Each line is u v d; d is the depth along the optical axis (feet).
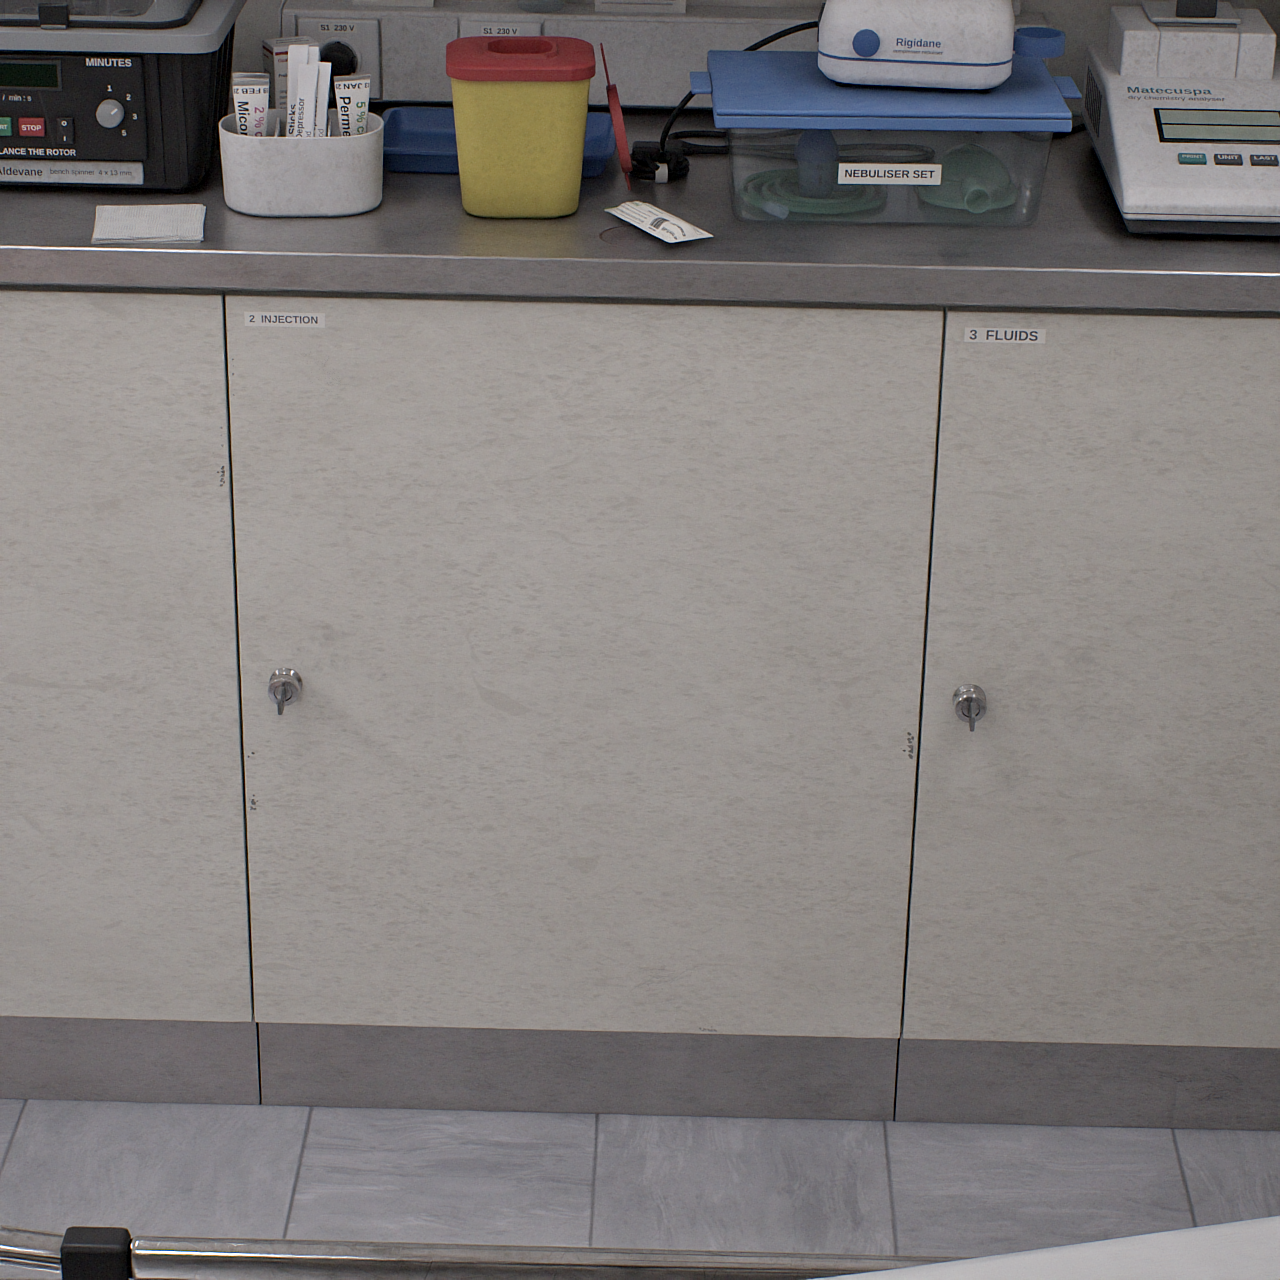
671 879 10.278
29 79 9.636
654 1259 6.380
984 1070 10.667
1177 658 9.902
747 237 9.560
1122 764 10.063
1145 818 10.144
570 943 10.388
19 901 10.367
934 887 10.268
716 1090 10.725
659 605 9.864
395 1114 10.755
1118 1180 10.460
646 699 10.004
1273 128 9.772
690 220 9.712
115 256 9.369
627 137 10.575
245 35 10.889
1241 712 9.976
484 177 9.611
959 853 10.213
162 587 9.877
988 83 9.614
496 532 9.772
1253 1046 10.497
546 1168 10.472
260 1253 6.388
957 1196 10.361
